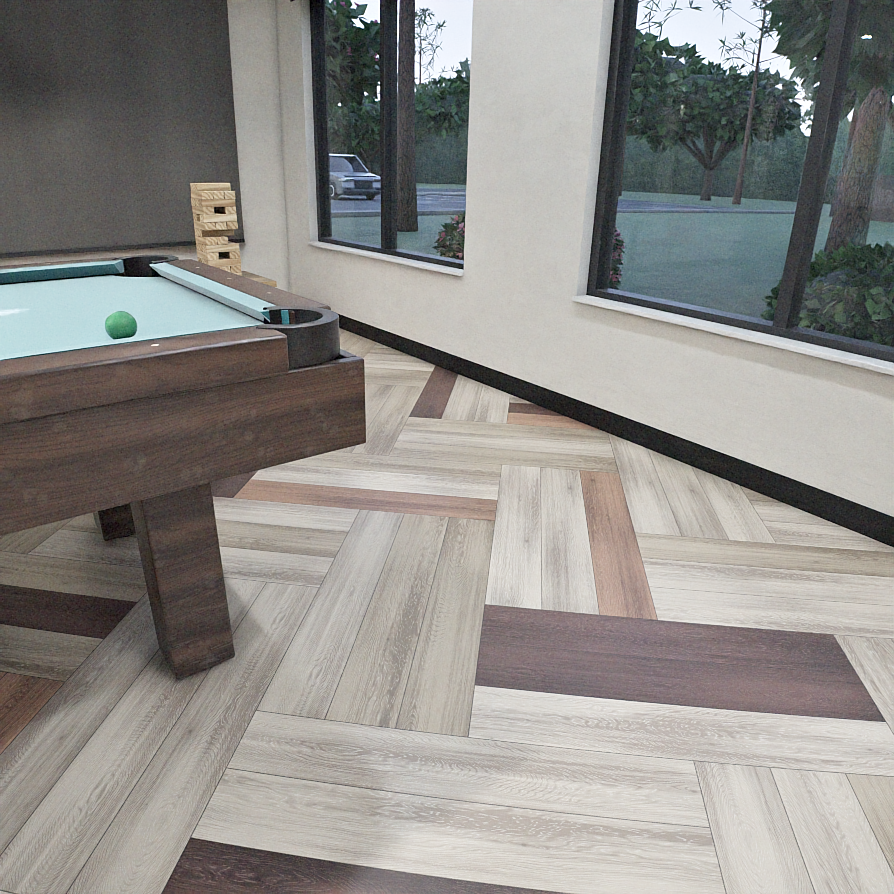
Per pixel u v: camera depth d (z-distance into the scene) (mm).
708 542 2056
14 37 3546
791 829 1127
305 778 1214
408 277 3868
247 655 1523
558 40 2632
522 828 1130
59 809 1122
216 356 1026
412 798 1182
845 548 2036
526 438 2827
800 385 2182
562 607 1730
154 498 1249
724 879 1042
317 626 1631
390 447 2696
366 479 2413
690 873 1052
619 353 2767
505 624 1659
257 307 1307
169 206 4393
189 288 1754
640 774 1240
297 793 1183
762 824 1137
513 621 1671
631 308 2648
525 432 2891
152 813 1128
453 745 1299
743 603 1760
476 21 2965
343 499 2263
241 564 1875
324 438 1228
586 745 1305
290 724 1335
